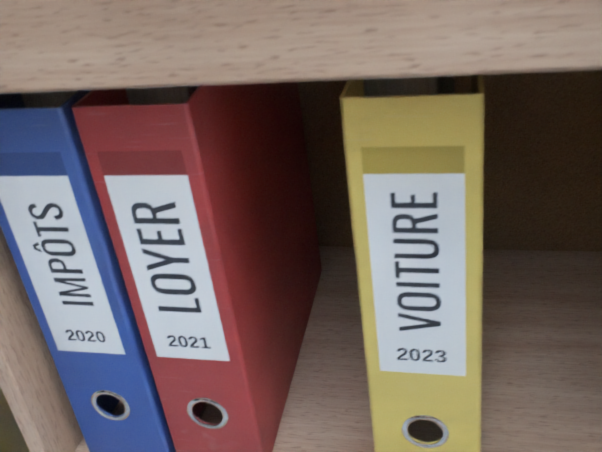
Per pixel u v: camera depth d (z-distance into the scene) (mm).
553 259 781
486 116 732
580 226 774
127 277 500
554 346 664
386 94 459
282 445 601
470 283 440
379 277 452
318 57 334
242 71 346
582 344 662
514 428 587
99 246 491
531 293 735
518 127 731
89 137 445
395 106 390
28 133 454
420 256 437
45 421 584
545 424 587
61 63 366
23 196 482
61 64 366
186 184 447
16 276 546
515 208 780
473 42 314
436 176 406
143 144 439
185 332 516
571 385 620
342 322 732
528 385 626
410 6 312
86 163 469
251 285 542
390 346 480
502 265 783
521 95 713
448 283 443
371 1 315
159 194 456
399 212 424
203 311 501
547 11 301
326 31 327
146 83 361
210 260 476
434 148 397
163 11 339
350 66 333
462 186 406
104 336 537
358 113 397
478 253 427
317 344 707
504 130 736
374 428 526
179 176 445
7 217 496
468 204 411
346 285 786
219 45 342
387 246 439
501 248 810
